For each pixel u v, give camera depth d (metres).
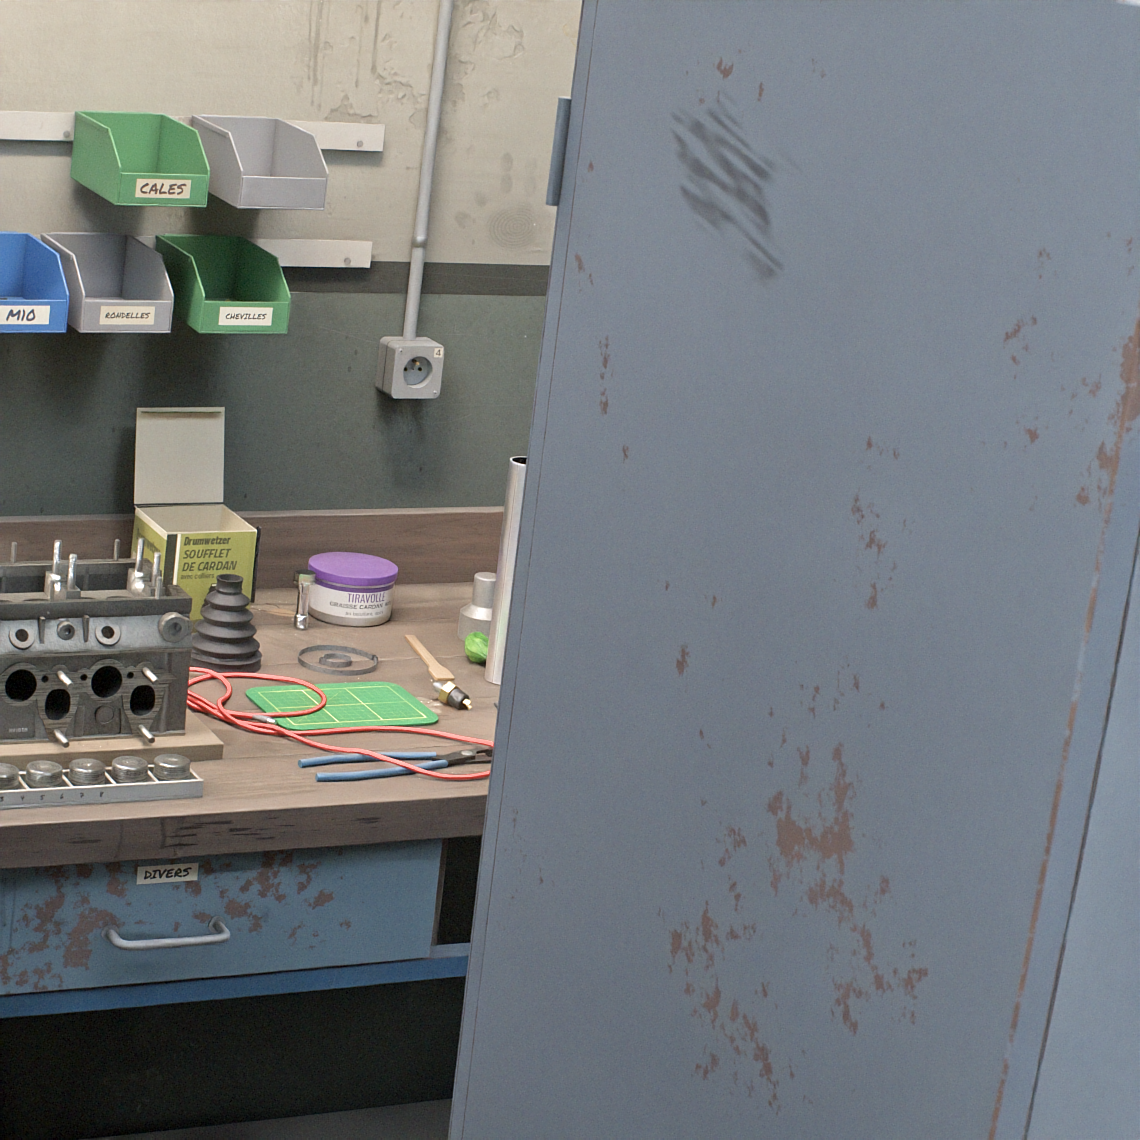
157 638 2.735
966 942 1.215
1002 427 1.182
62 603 2.682
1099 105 1.116
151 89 3.121
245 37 3.155
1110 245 1.114
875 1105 1.279
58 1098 3.458
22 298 3.103
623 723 1.476
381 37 3.234
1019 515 1.174
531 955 1.576
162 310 3.022
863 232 1.268
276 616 3.251
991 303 1.186
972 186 1.194
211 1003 3.522
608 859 1.495
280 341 3.293
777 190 1.330
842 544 1.292
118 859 2.606
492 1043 1.623
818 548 1.309
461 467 3.458
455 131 3.316
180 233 3.192
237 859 2.700
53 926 2.627
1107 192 1.114
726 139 1.368
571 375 1.515
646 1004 1.463
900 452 1.249
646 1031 1.464
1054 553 1.154
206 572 3.134
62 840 2.572
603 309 1.481
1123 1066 1.227
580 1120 1.531
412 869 2.798
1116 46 1.104
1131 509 1.128
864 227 1.267
